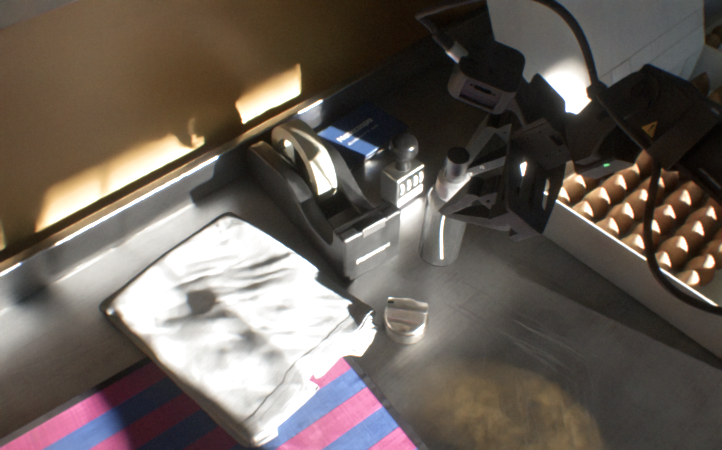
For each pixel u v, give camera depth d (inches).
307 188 28.32
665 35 33.40
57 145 25.74
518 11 26.17
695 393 24.65
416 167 29.83
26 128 24.43
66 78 24.41
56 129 25.32
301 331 25.61
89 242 27.87
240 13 28.29
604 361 25.52
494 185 20.51
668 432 23.58
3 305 26.60
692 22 34.78
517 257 28.96
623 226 29.02
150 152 29.19
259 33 29.67
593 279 28.19
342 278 27.69
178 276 27.46
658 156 16.61
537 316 26.89
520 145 20.19
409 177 29.68
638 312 27.07
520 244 29.46
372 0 33.66
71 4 22.97
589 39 29.48
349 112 35.37
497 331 26.35
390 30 36.05
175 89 28.18
